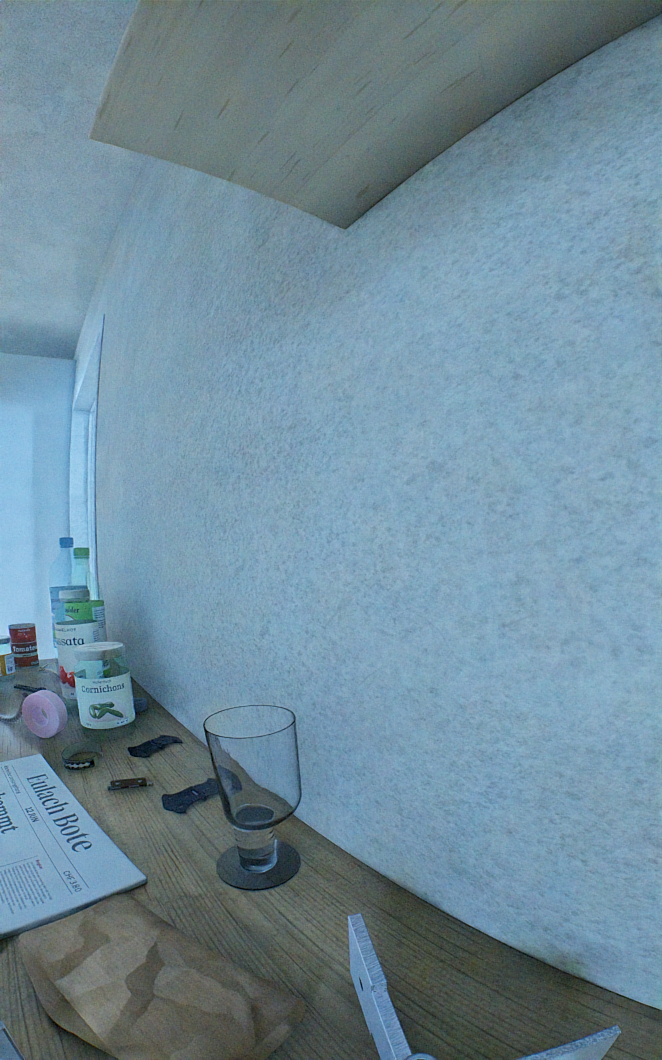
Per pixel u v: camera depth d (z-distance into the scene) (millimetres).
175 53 144
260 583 409
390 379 272
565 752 175
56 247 1405
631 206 142
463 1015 135
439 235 234
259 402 411
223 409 479
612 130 140
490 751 209
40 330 1982
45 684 810
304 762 352
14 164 957
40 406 2018
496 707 209
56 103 795
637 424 154
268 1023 130
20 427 1948
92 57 689
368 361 289
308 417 346
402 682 264
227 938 206
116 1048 103
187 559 572
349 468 306
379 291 278
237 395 450
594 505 171
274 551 388
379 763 278
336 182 252
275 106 187
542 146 171
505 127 186
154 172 925
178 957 168
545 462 191
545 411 189
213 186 548
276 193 260
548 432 189
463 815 219
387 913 225
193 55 147
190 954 173
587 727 168
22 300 1690
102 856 277
